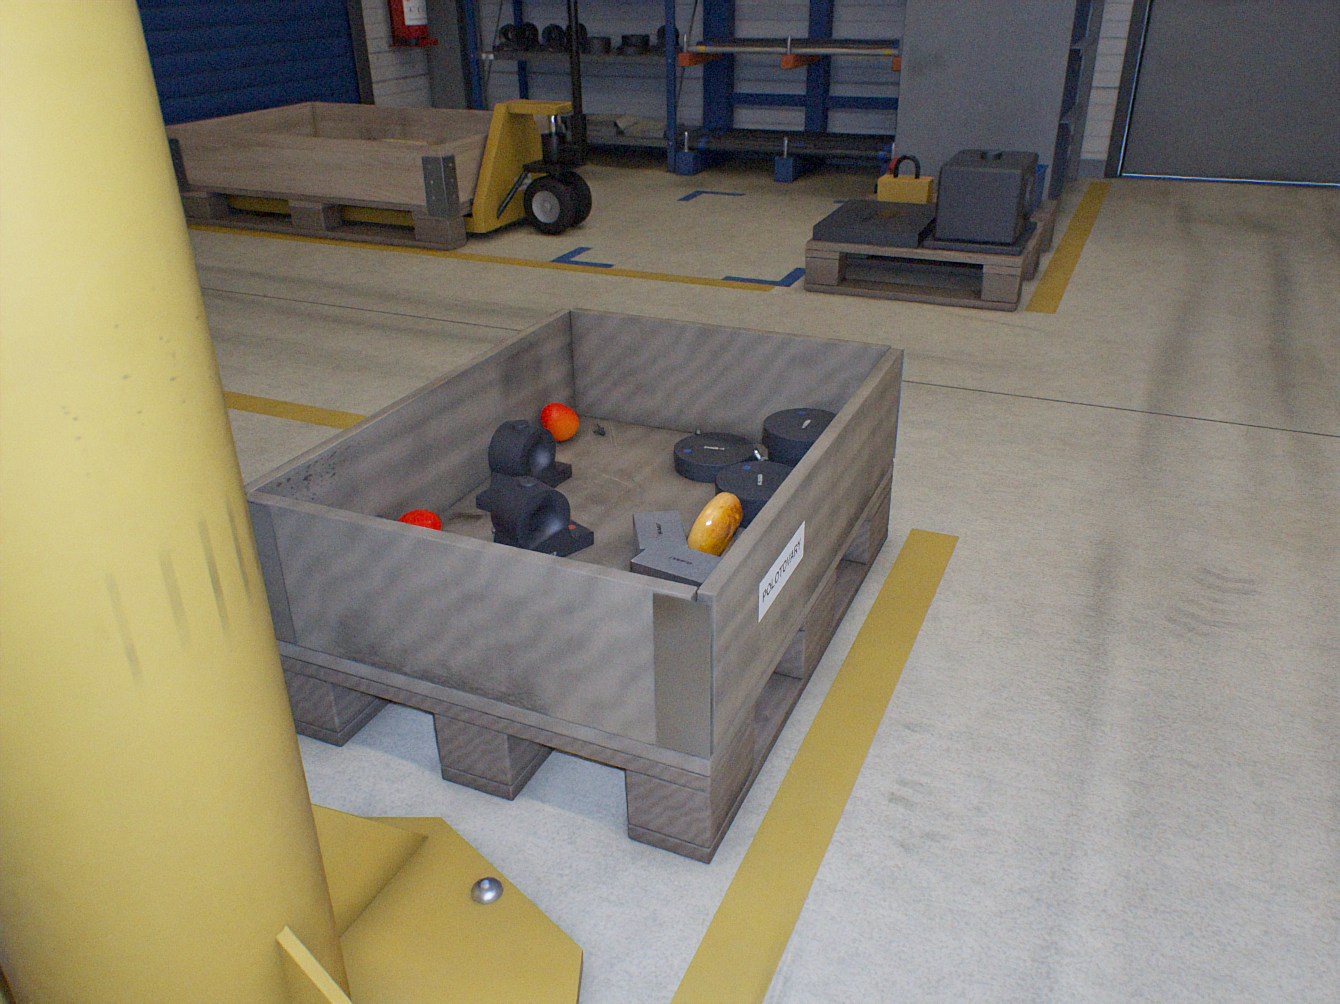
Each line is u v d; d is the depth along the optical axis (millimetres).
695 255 3558
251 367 2644
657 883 1160
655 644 1078
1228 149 4430
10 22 520
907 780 1297
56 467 595
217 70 4220
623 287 3231
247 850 770
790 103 4935
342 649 1284
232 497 713
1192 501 1934
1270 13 4191
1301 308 2928
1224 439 2172
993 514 1901
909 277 3278
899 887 1150
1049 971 1056
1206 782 1289
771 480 1560
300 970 820
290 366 2646
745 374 1789
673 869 1177
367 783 1307
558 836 1224
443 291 3220
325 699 1338
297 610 1288
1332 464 2061
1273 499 1936
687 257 3537
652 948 1085
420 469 1554
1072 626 1585
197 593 683
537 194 3796
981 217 2929
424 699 1261
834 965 1064
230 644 719
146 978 752
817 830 1225
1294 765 1314
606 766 1327
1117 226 3813
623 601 1073
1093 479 2019
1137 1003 1024
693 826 1166
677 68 5158
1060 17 3360
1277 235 3649
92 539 620
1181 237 3653
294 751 827
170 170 643
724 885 1156
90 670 648
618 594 1072
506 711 1212
